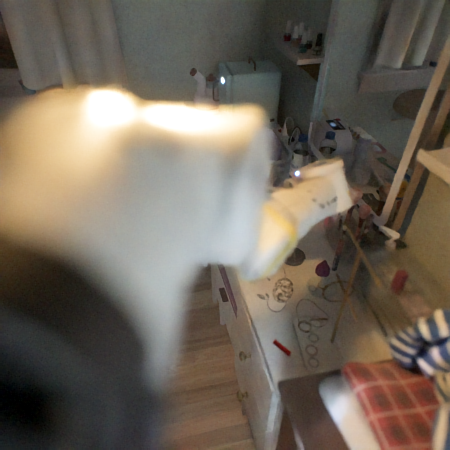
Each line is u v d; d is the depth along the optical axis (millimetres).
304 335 916
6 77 1959
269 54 1956
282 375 843
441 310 603
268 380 876
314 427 655
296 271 1091
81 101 163
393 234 1009
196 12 1892
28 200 111
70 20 1745
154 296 129
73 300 96
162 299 134
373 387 630
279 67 1845
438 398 637
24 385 123
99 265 111
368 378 642
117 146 144
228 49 2027
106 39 1798
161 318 135
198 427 1484
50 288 93
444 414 515
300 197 637
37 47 1764
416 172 928
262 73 1654
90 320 97
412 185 952
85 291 98
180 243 151
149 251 130
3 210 105
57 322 90
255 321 953
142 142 151
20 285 89
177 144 170
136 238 127
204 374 1649
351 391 646
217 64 2060
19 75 1964
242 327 1092
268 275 576
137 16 1849
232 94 1690
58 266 97
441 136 919
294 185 787
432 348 614
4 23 1687
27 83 1801
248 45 2038
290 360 871
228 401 1561
